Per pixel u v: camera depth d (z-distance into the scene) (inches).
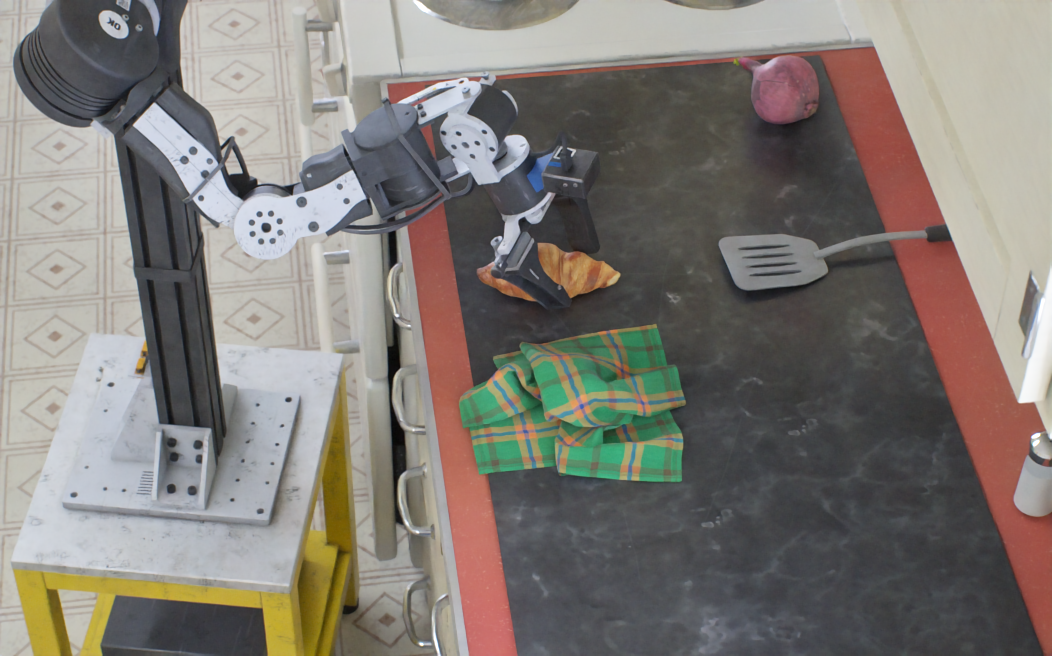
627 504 77.00
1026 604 74.21
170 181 78.35
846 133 91.65
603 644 72.65
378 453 110.61
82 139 146.67
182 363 95.98
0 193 142.69
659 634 72.98
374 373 106.62
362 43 95.49
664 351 82.40
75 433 102.56
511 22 97.14
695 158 90.37
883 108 93.02
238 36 154.90
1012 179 53.98
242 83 151.14
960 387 81.41
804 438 79.34
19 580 98.08
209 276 137.38
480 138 78.71
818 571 74.97
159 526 98.62
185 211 90.94
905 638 72.99
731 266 85.03
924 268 85.99
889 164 90.43
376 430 109.42
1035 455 74.98
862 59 95.41
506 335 82.89
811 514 76.79
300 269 137.94
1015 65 53.03
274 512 99.29
